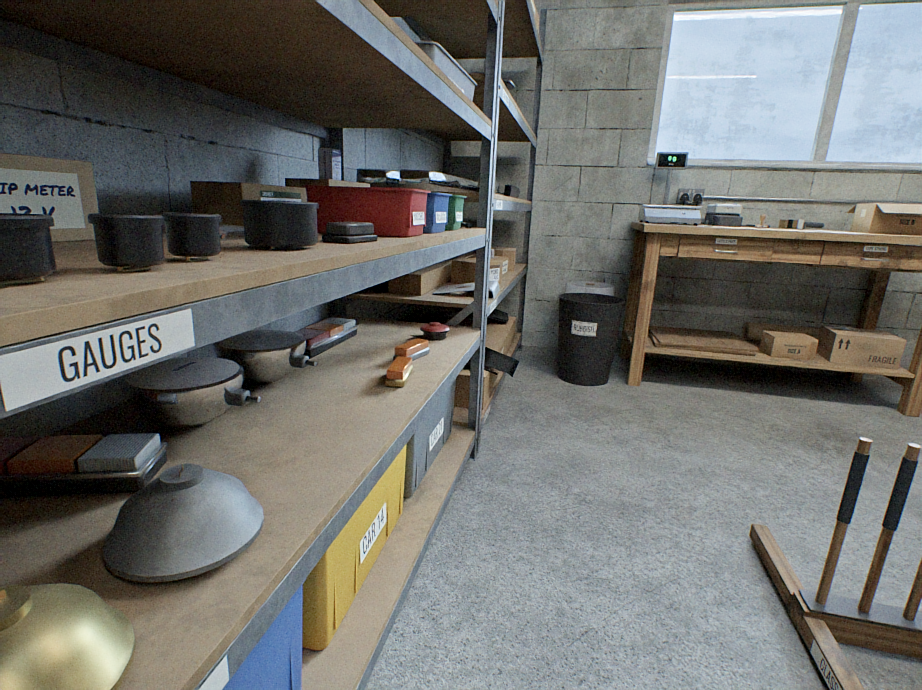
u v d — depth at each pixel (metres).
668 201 3.218
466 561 1.405
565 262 3.459
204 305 0.436
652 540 1.528
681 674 1.086
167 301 0.396
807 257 2.538
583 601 1.278
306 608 0.937
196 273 0.463
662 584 1.348
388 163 2.435
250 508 0.649
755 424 2.423
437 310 2.881
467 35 2.731
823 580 1.182
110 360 0.351
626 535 1.547
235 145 1.361
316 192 1.078
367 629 1.020
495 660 1.101
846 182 2.975
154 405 0.877
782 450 2.161
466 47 2.937
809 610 1.184
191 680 0.469
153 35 0.838
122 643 0.463
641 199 3.250
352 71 1.017
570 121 3.231
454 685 1.040
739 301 3.269
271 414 1.044
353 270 0.725
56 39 0.864
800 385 3.024
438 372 1.351
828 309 3.163
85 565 0.601
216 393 0.916
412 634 1.159
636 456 2.054
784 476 1.942
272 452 0.888
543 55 3.041
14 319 0.288
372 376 1.298
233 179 1.365
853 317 3.143
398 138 2.531
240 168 1.389
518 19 2.471
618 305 2.743
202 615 0.536
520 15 2.419
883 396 2.890
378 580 1.153
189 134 1.199
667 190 3.112
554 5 3.090
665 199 3.128
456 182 2.194
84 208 0.721
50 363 0.310
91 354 0.336
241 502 0.633
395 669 1.070
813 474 1.967
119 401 1.081
